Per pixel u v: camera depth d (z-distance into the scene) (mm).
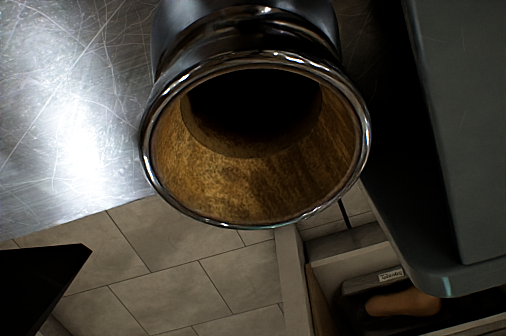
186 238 1891
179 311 2123
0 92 329
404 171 336
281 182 258
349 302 1909
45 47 314
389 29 321
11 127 345
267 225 252
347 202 1837
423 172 331
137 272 1979
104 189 379
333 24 255
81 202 385
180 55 237
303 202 250
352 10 312
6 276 52
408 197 323
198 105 274
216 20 231
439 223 306
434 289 298
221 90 294
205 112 275
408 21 204
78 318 2117
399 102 351
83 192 380
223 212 250
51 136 351
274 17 232
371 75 339
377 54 330
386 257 1793
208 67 203
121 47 317
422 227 308
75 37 312
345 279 1844
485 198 255
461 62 211
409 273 307
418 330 2007
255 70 306
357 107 217
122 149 360
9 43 311
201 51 208
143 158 226
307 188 251
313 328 1664
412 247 302
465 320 1975
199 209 245
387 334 1937
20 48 313
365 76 339
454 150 237
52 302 56
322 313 1749
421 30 203
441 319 1910
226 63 202
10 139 350
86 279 1986
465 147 237
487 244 274
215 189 253
